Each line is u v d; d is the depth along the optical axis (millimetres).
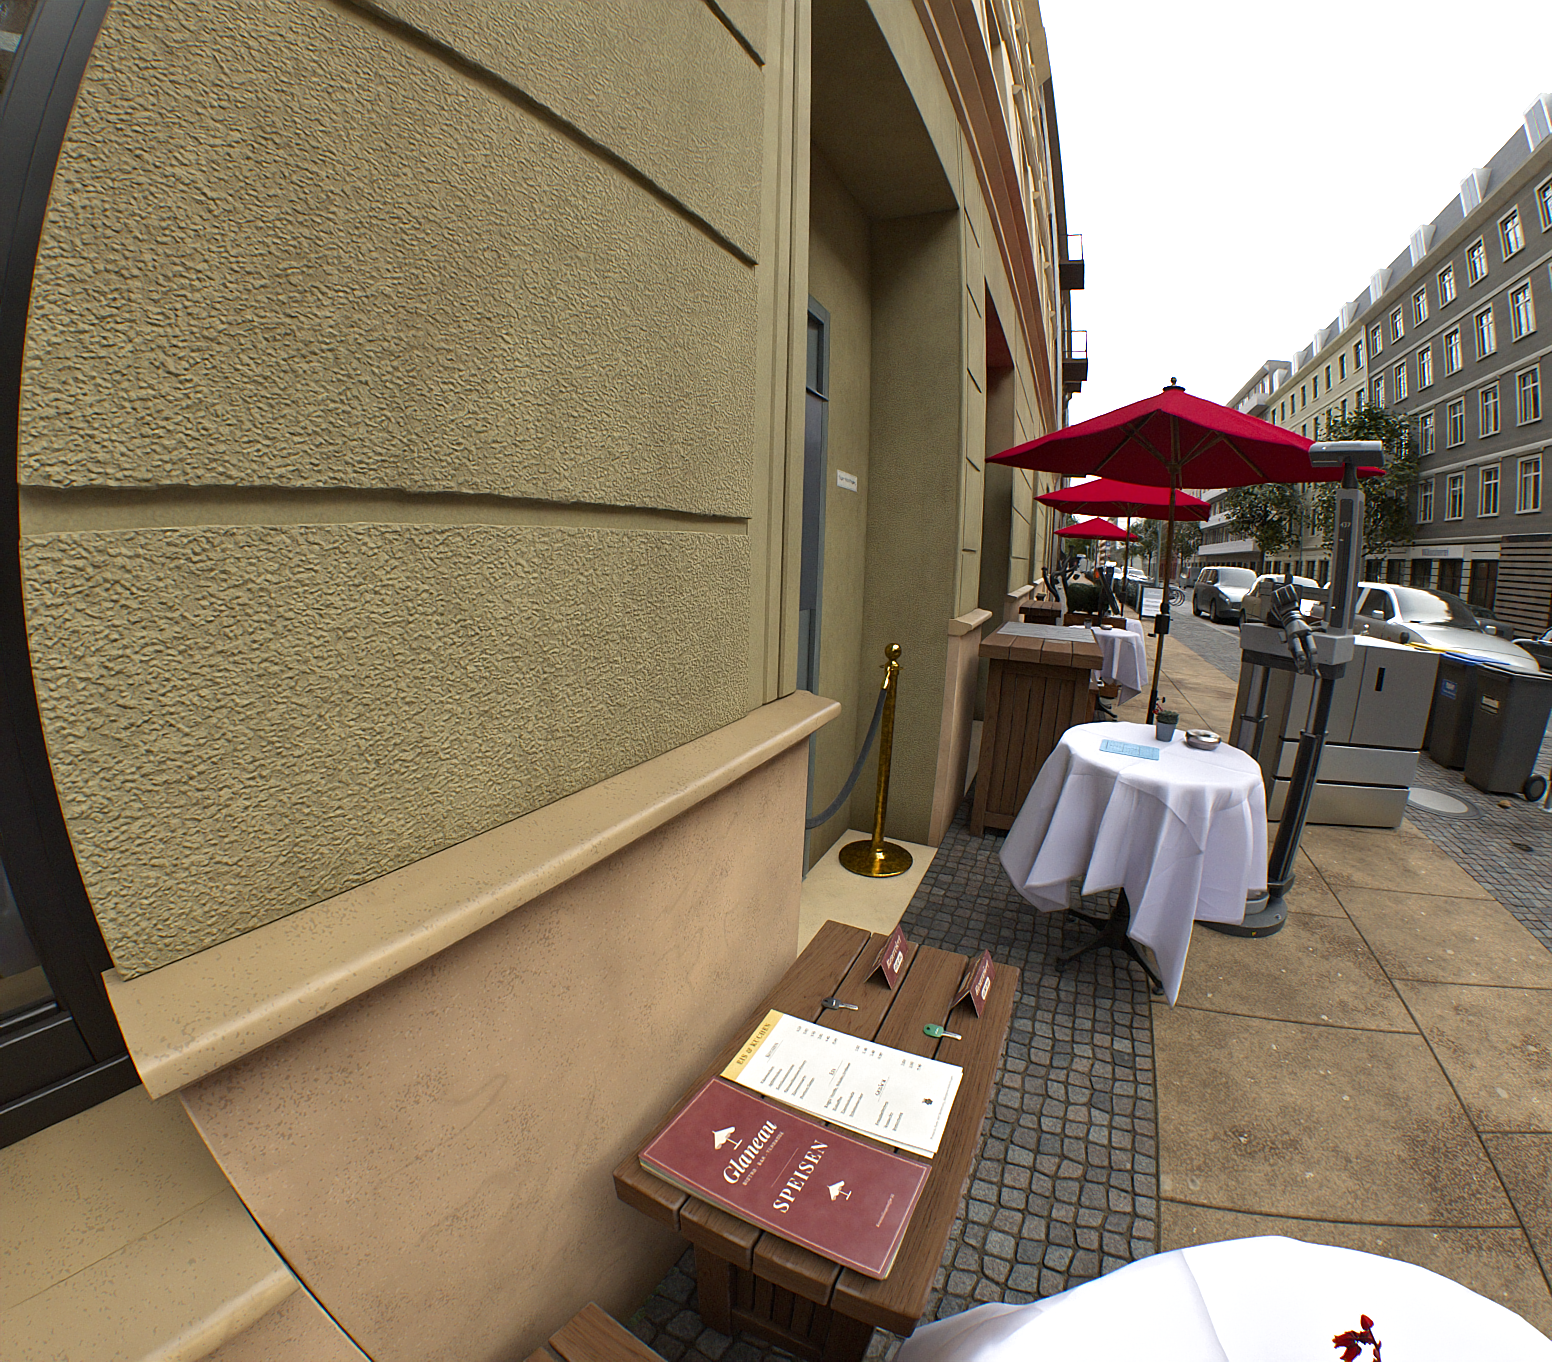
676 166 590
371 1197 343
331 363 325
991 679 2537
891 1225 457
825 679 2275
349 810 377
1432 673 2156
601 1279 626
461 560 448
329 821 363
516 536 494
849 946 985
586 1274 596
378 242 330
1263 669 1888
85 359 192
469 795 476
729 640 834
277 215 263
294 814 339
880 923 2001
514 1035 496
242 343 269
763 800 924
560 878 482
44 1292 127
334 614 358
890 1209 476
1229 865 1325
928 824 2570
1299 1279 241
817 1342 599
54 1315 118
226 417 272
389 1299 336
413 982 399
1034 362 5601
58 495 199
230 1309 192
